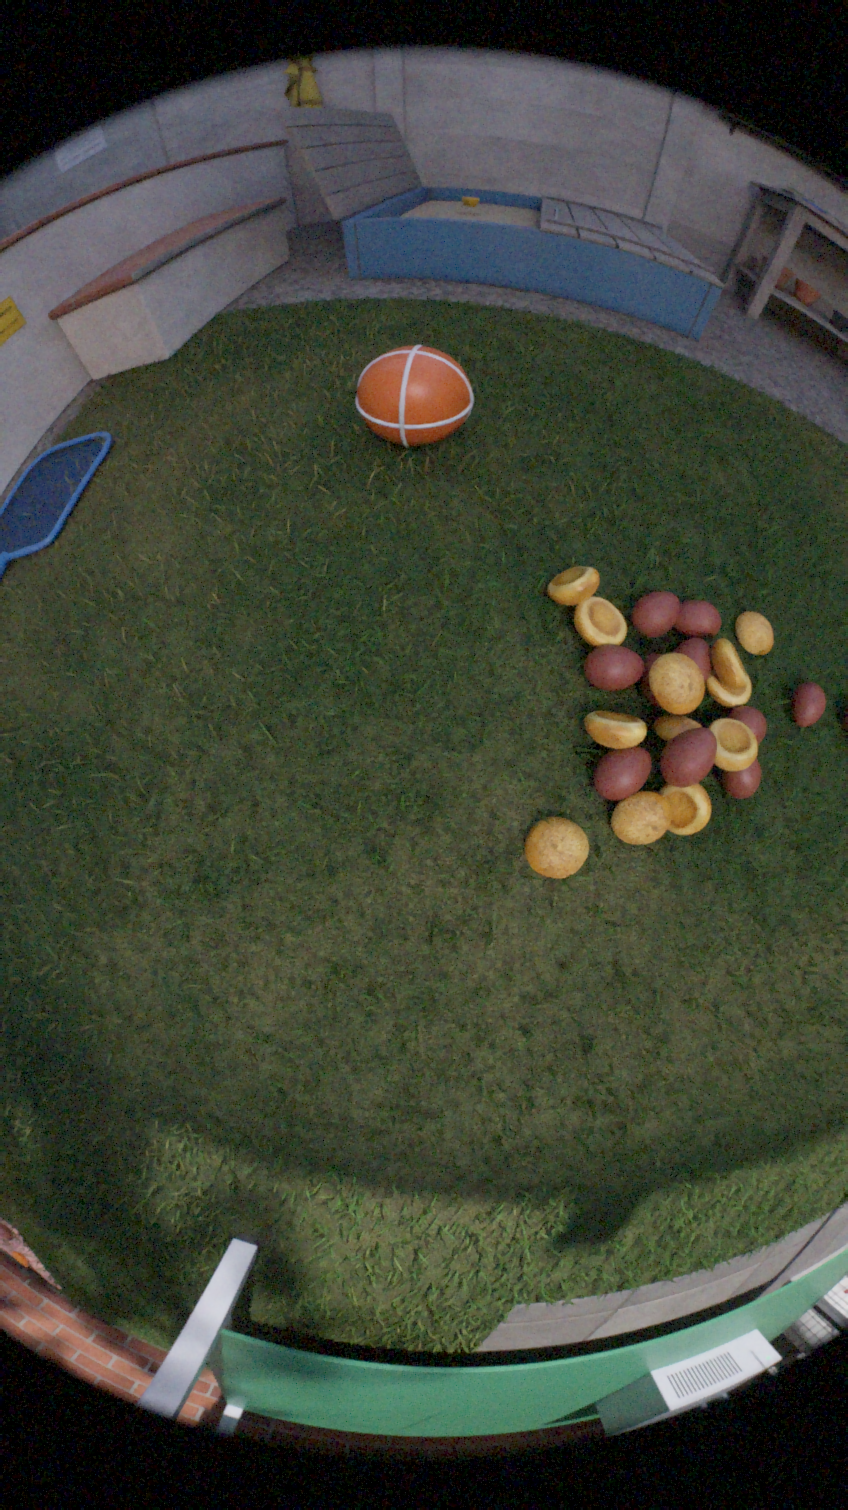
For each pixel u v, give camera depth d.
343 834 0.525
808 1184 0.337
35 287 0.326
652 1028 0.471
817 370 0.839
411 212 0.791
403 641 0.569
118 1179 0.402
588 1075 0.461
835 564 0.611
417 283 0.805
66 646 0.580
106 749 0.546
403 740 0.545
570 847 0.484
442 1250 0.393
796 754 0.538
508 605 0.579
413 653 0.566
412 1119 0.453
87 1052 0.458
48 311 0.436
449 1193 0.424
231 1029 0.476
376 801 0.532
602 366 0.707
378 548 0.597
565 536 0.602
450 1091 0.461
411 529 0.603
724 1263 0.320
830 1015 0.453
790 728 0.546
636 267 0.596
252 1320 0.309
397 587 0.585
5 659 0.581
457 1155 0.439
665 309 0.708
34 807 0.516
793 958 0.479
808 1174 0.367
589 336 0.734
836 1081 0.420
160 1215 0.388
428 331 0.700
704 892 0.505
